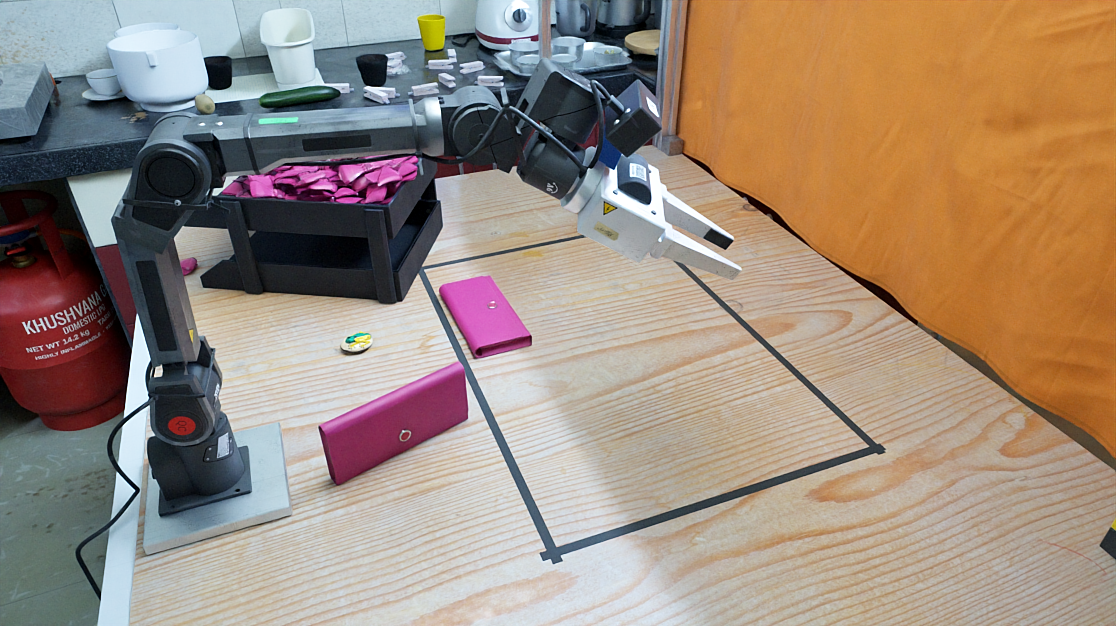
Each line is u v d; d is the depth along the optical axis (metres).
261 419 1.014
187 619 0.767
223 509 0.865
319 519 0.873
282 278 1.254
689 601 0.782
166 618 0.768
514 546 0.840
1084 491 0.905
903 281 1.225
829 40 1.258
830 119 1.287
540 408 1.031
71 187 1.702
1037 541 0.844
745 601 0.782
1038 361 1.015
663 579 0.804
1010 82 0.967
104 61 2.090
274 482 0.899
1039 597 0.785
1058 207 0.946
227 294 1.272
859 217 1.275
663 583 0.800
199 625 0.762
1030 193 0.984
